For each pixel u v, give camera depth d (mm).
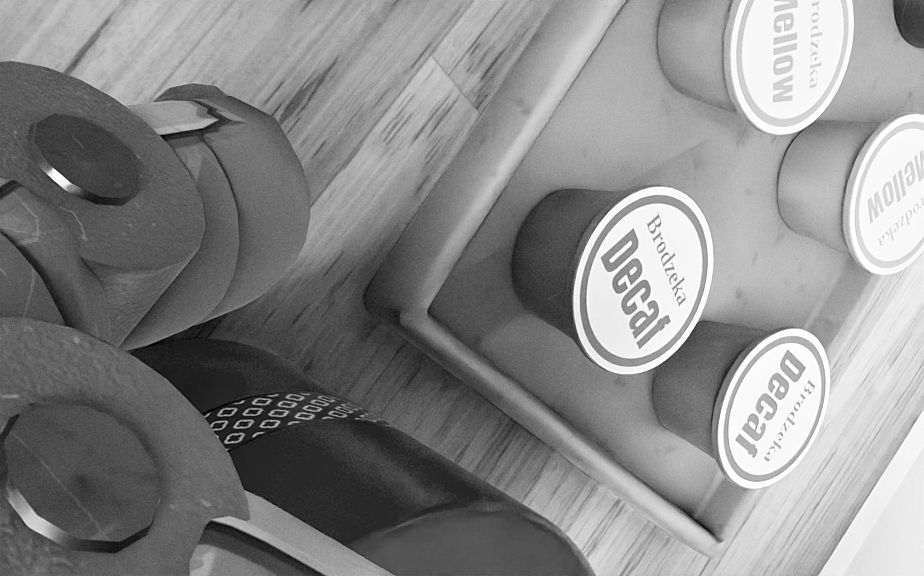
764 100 279
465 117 274
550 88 264
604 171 295
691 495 347
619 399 319
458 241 258
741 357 299
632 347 273
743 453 308
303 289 259
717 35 274
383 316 263
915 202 325
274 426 201
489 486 193
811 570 406
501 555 182
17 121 75
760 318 346
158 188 81
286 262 98
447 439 295
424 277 257
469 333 282
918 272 399
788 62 281
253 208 91
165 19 227
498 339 288
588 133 289
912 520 405
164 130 87
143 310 79
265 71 241
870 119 353
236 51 237
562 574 191
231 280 92
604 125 291
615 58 288
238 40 236
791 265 348
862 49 343
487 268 281
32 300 66
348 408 217
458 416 295
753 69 274
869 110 352
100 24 220
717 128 315
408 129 265
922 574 392
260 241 92
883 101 355
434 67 265
